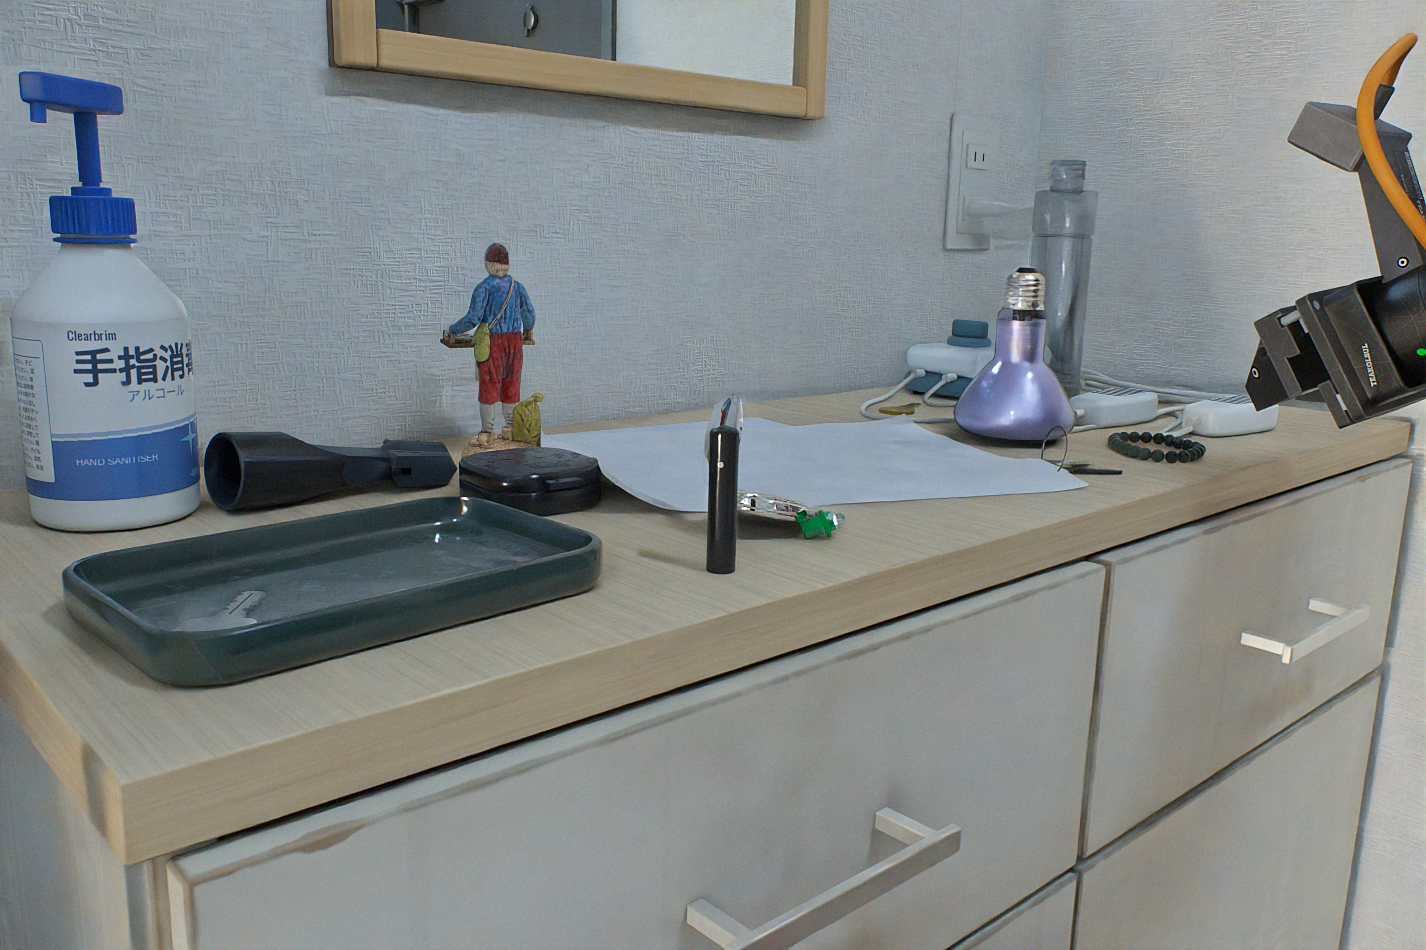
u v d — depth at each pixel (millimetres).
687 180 851
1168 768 686
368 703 336
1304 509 761
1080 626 584
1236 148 1002
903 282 1039
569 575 429
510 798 358
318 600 412
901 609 494
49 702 333
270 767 313
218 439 541
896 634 484
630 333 840
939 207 1055
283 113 648
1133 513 620
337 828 321
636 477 638
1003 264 1137
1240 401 835
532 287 777
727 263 892
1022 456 727
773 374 947
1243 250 1009
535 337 786
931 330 1078
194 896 295
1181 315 1057
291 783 318
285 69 645
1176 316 1060
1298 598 781
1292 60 960
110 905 341
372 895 331
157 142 607
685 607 427
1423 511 930
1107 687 615
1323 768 876
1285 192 977
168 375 508
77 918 377
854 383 1017
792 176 923
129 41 590
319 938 321
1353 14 923
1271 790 808
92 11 577
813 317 967
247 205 643
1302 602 787
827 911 422
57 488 496
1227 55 998
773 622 440
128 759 298
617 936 400
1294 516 751
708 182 865
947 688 512
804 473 657
